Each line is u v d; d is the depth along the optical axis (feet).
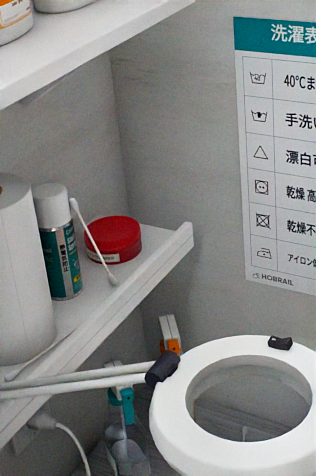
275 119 3.717
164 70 3.896
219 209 4.113
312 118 3.626
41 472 4.079
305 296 4.100
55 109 3.698
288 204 3.891
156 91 3.973
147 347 4.831
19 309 3.023
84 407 4.343
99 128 4.039
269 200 3.933
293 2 3.434
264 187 3.913
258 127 3.779
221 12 3.615
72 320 3.349
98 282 3.585
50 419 3.809
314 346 4.218
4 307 2.995
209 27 3.677
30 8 2.877
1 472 3.783
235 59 3.677
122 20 2.923
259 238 4.064
